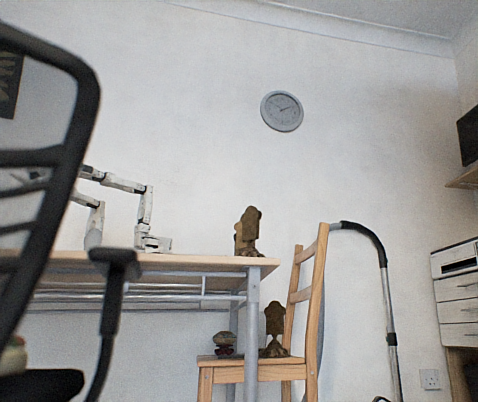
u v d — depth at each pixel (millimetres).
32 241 588
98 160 1754
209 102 1982
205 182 1850
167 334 1615
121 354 1553
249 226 1192
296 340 1740
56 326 1528
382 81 2315
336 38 2320
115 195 1727
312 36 2278
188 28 2078
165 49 2006
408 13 2257
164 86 1944
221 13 2150
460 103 2419
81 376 823
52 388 624
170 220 1755
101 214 1440
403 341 1869
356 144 2138
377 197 2072
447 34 2417
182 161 1852
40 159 600
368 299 1886
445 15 2279
